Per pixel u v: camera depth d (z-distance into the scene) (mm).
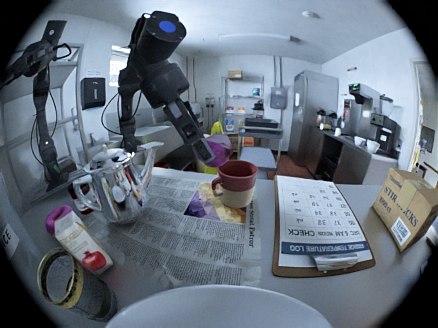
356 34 482
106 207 172
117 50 1034
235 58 2539
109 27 657
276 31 1271
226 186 259
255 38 1541
